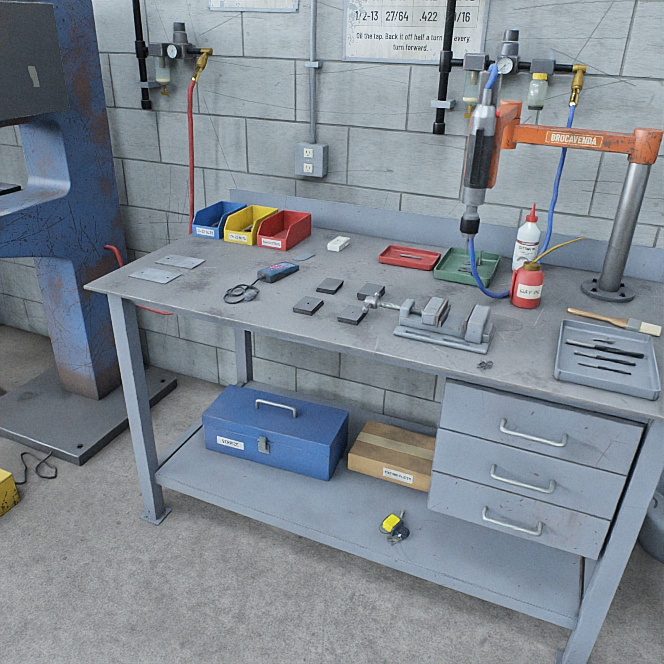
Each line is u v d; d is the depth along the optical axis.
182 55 1.989
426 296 1.539
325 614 1.659
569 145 1.459
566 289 1.605
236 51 2.000
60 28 1.926
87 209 2.210
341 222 2.001
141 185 2.411
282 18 1.889
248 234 1.849
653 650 1.571
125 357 1.664
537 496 1.312
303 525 1.702
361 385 2.394
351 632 1.610
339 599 1.705
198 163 2.254
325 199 2.104
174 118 2.212
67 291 2.276
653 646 1.582
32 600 1.668
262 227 1.857
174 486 1.869
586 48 1.590
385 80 1.843
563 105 1.673
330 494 1.818
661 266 1.653
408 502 1.795
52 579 1.736
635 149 1.401
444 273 1.626
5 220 1.887
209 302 1.473
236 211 1.971
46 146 2.081
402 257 1.788
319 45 1.879
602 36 1.563
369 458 1.871
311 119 1.961
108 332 2.461
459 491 1.395
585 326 1.366
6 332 3.126
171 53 1.980
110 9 2.123
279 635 1.597
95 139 2.174
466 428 1.312
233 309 1.440
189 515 1.987
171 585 1.732
